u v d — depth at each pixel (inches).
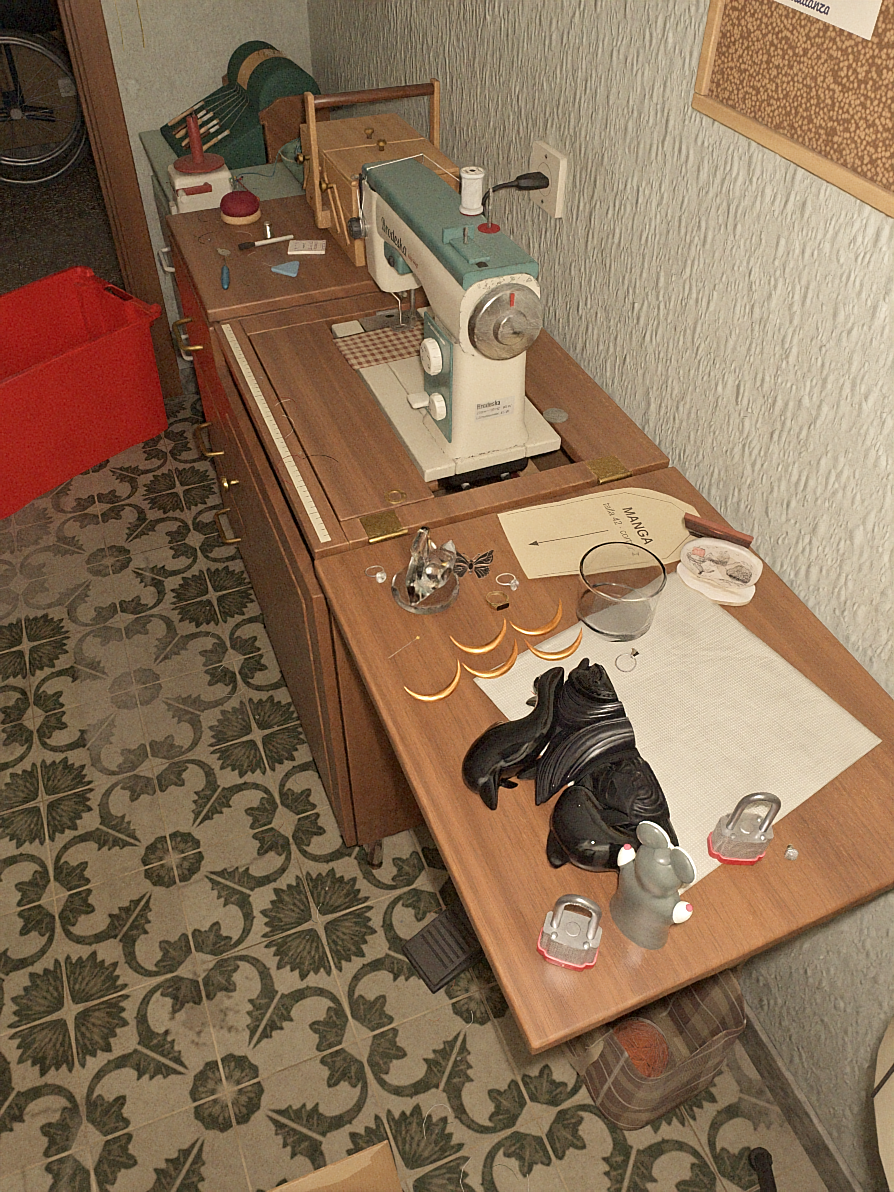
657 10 34.31
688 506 38.88
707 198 34.88
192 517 83.35
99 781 63.08
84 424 84.79
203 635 73.02
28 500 84.26
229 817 61.28
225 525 82.61
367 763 48.74
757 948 25.30
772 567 37.56
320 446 41.54
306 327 49.32
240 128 69.66
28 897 56.79
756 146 31.53
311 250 54.01
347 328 49.33
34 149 145.74
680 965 24.78
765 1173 44.60
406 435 42.27
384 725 30.92
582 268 45.46
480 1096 49.06
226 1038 51.01
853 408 30.78
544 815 28.13
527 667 32.29
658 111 36.13
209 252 54.21
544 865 26.92
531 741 28.15
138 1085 49.05
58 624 73.62
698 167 34.84
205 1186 45.61
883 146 26.04
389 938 55.46
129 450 90.58
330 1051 50.64
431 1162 46.67
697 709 31.09
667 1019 51.75
